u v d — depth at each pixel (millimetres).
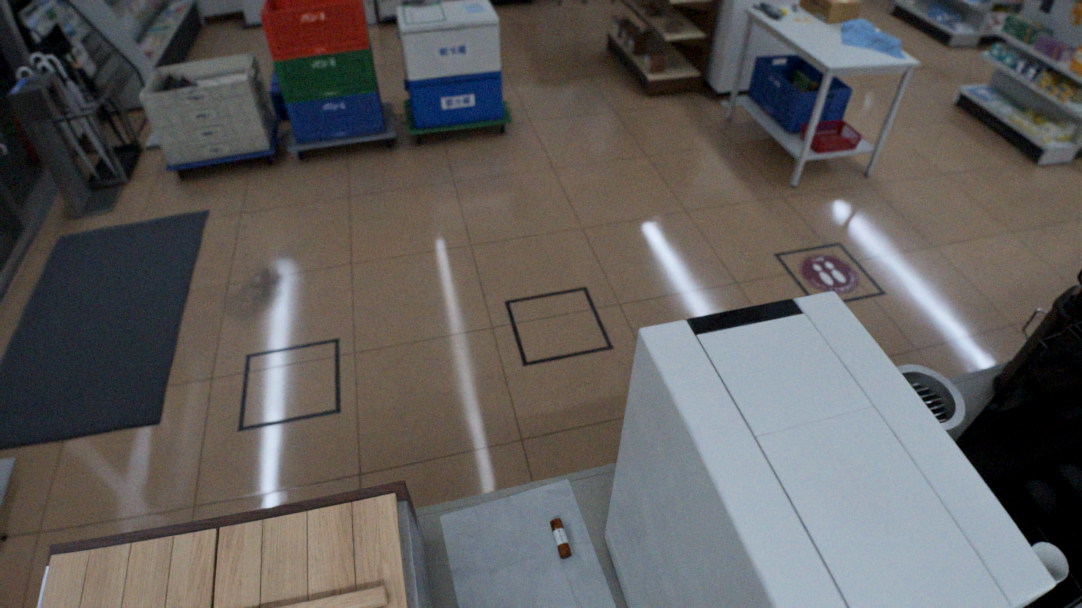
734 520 560
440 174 3537
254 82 3374
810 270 2946
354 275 2903
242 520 958
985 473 1185
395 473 2151
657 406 716
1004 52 3907
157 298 2777
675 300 2792
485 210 3285
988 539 537
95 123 3181
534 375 2472
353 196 3374
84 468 2123
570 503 1227
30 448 2172
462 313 2724
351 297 2794
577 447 2232
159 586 861
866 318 2715
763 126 3647
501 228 3172
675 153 3720
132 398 2357
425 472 2155
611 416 2331
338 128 3552
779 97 3568
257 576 881
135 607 835
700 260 2996
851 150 3437
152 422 2274
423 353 2554
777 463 602
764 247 3072
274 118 3772
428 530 1184
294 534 932
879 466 598
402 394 2400
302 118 3458
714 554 618
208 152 3413
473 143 3792
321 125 3519
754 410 648
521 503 1226
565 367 2503
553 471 2161
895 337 2632
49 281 2859
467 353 2555
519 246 3067
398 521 957
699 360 698
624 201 3353
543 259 2995
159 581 866
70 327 2635
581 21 5336
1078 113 3479
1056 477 1014
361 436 2260
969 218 3287
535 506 1221
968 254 3055
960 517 555
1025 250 3090
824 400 658
